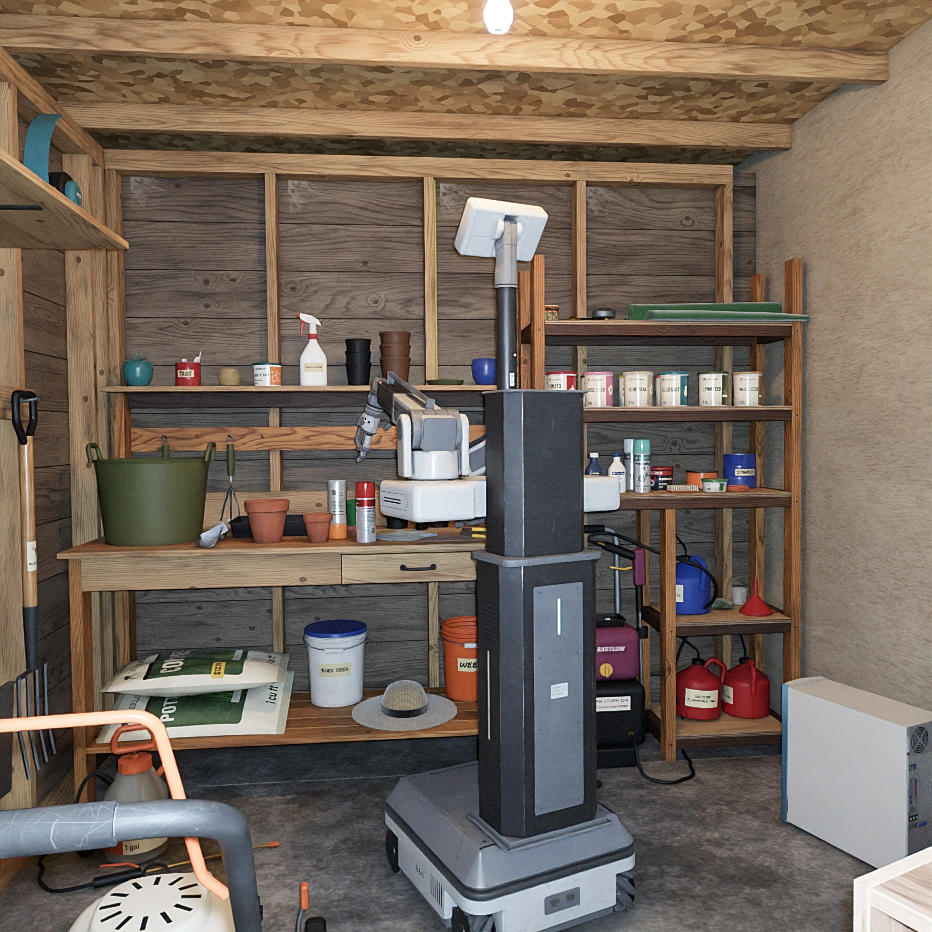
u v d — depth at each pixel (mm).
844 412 2823
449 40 2408
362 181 3287
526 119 3049
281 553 2631
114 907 1427
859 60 2542
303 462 3308
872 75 2548
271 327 3190
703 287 3459
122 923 1379
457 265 3347
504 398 1917
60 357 2891
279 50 2358
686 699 3189
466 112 3014
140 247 3214
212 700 2812
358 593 3349
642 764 3027
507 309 2094
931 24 2352
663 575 3044
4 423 2360
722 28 2400
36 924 2070
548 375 3038
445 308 3348
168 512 2722
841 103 2817
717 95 2881
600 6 2270
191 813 514
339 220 3291
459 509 1972
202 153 3141
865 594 2713
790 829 2525
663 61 2477
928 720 2245
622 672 3013
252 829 2557
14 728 567
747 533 3516
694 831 2518
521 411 1906
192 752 3177
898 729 2214
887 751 2245
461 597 3394
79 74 2667
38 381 2705
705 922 2052
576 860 1976
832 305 2890
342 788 2846
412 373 3342
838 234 2846
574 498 1979
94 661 2998
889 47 2530
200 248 3238
